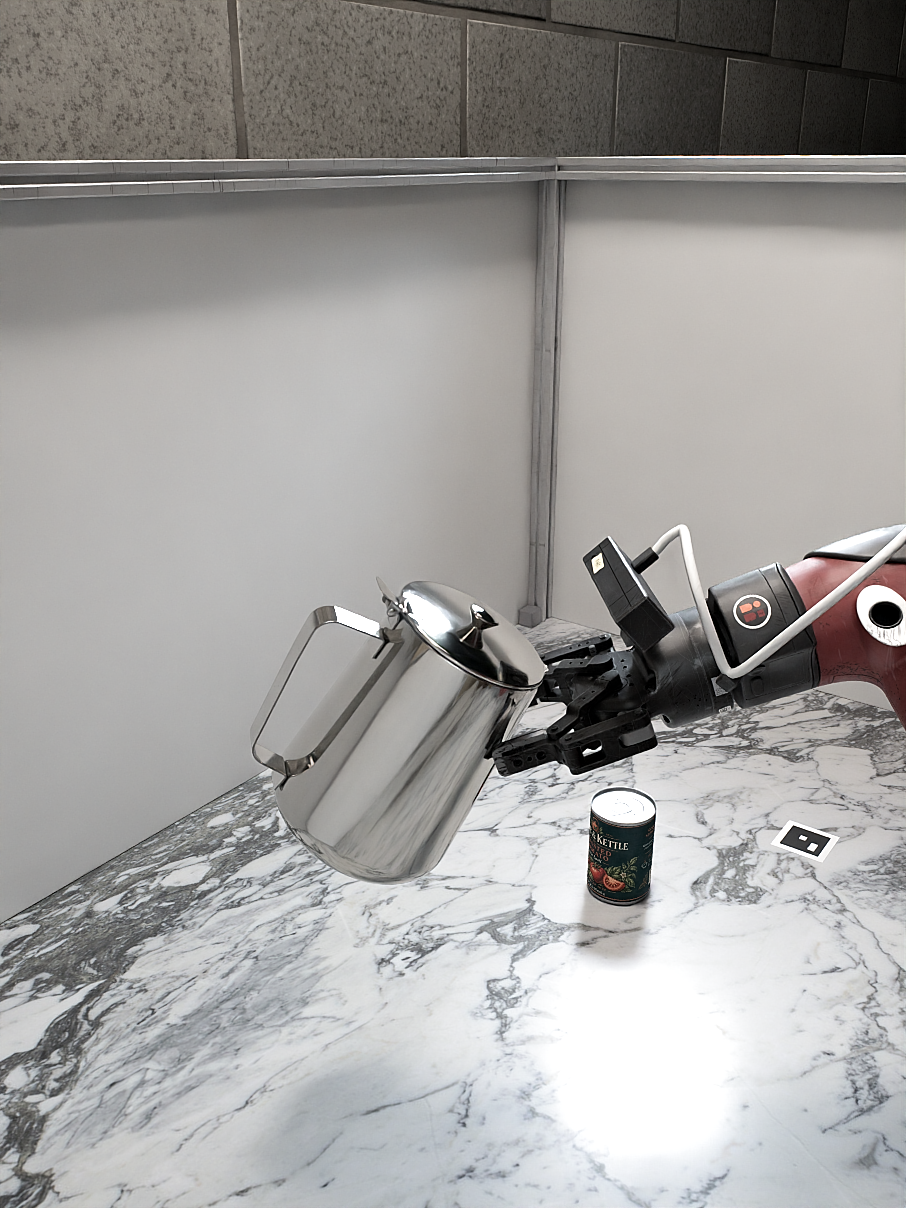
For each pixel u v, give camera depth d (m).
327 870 1.169
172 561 1.161
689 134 1.955
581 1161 0.829
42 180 0.921
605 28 1.670
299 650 0.688
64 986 1.007
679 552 1.622
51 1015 0.973
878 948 1.050
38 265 0.961
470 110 1.463
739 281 1.440
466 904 1.114
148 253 1.049
